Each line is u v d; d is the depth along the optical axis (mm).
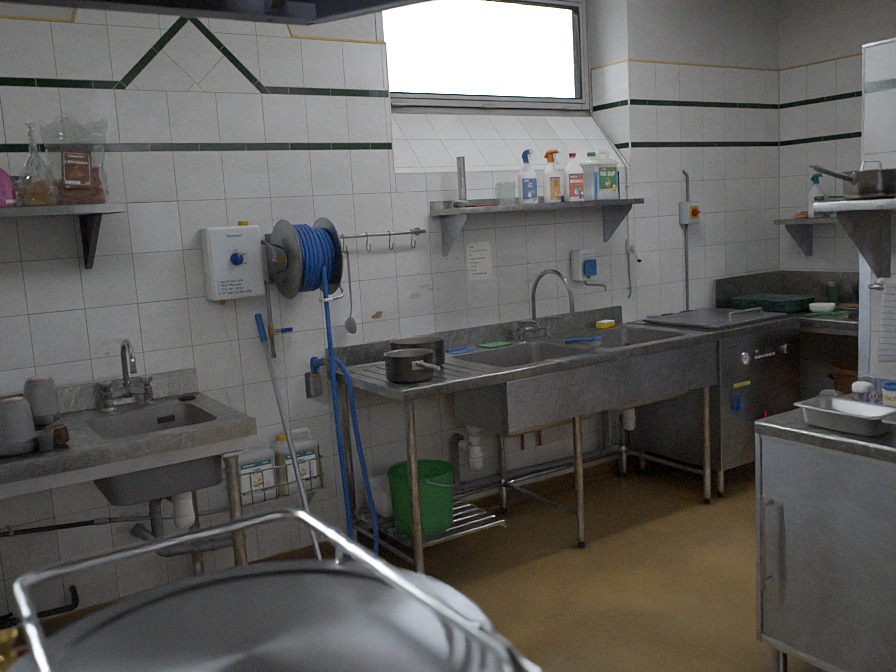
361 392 3955
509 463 4483
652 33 4791
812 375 5493
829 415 2434
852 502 2364
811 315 4673
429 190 4063
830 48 5118
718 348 4279
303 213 3718
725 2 5101
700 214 5133
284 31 3598
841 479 2384
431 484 3487
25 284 3137
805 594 2533
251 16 2055
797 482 2507
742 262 5389
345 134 3796
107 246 3283
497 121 4566
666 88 4880
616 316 4764
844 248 5196
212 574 1349
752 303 5053
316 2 2110
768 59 5367
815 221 5032
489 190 4257
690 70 4976
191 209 3449
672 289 5055
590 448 4799
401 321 4041
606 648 2993
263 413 3697
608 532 4056
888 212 2769
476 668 1024
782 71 5399
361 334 3929
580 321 4618
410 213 4016
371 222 3906
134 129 3300
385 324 3994
